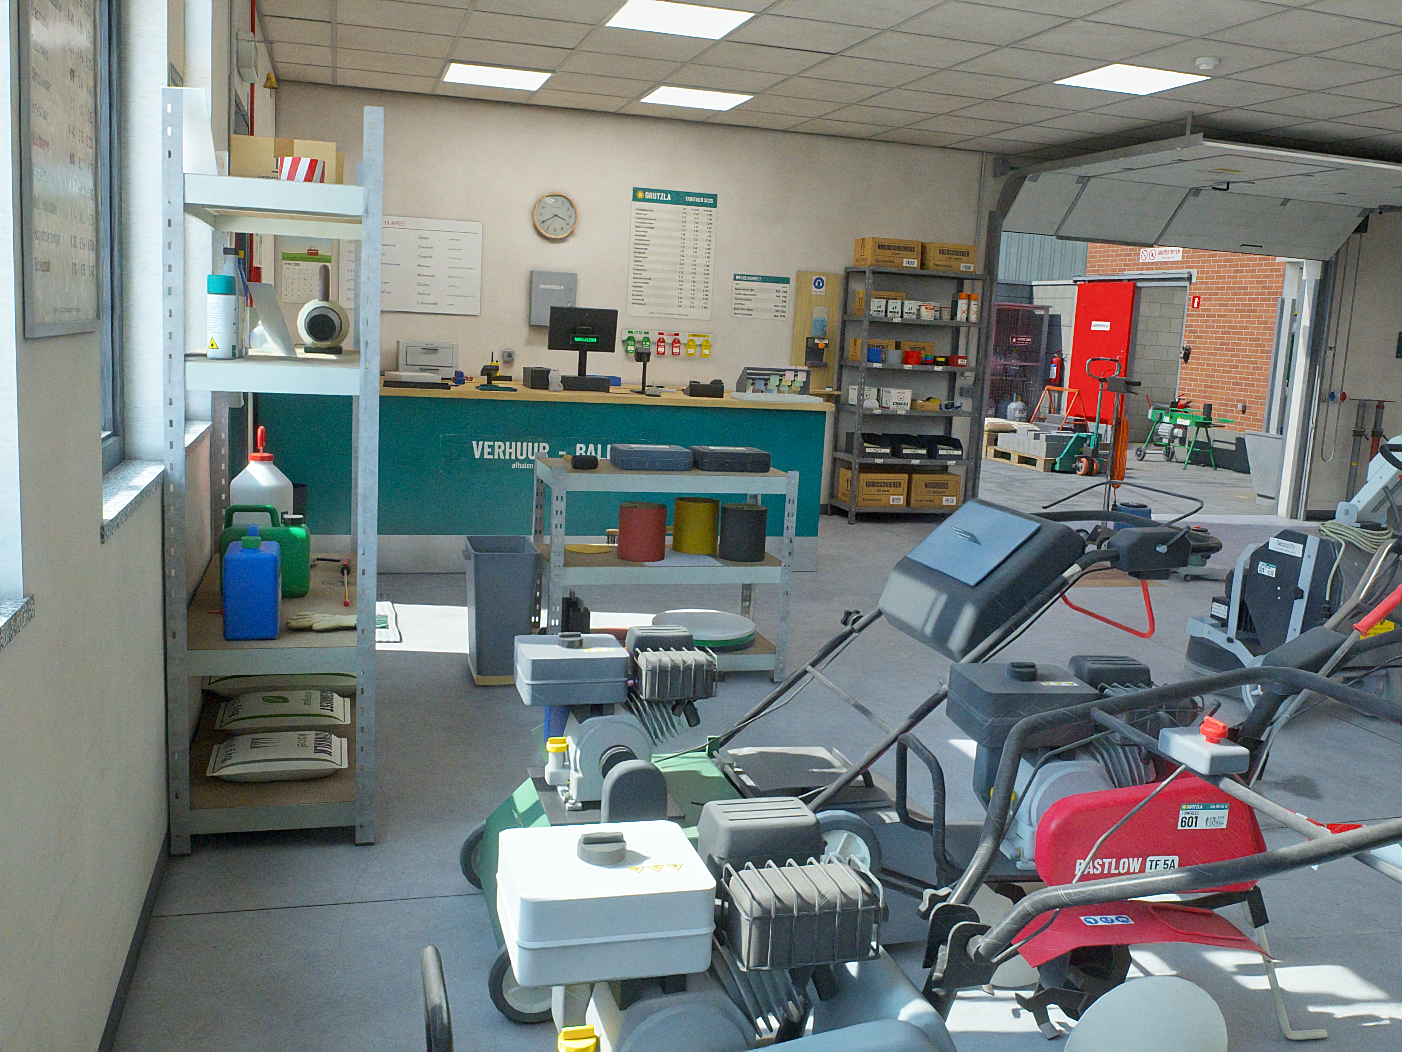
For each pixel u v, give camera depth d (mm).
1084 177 8811
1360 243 9868
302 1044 2254
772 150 8576
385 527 6258
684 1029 1337
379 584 6040
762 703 2989
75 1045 1884
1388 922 2980
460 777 3606
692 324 8621
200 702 3697
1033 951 2071
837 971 1487
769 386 7026
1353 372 10310
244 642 3001
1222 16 4945
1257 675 1882
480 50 6437
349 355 3572
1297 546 4516
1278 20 4954
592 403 6455
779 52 6114
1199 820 2049
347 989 2447
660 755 2915
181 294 2778
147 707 2638
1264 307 13918
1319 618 4410
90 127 1925
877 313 8590
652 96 7440
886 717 4397
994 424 14202
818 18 5405
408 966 2549
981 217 9107
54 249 1693
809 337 8848
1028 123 7717
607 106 7966
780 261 8726
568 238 8280
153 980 2433
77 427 1897
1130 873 2043
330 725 3519
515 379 8336
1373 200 9081
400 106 7839
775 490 4610
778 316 8785
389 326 8046
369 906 2795
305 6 5680
